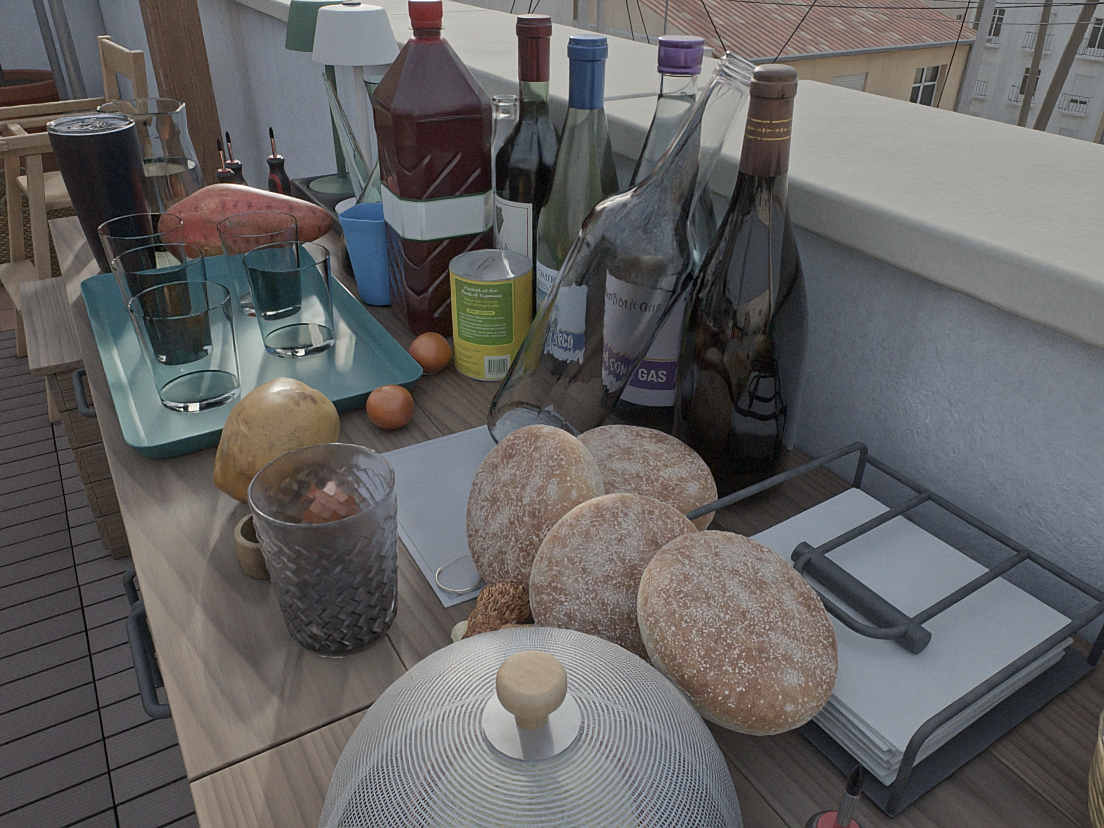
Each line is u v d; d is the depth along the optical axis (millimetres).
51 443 2291
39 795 1396
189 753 446
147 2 1870
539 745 333
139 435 699
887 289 591
